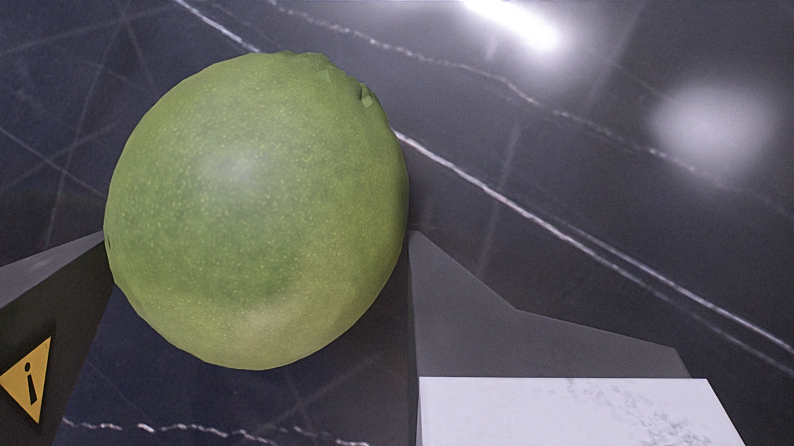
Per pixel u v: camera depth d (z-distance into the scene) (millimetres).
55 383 105
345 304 112
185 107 103
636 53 141
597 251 146
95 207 169
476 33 147
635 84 142
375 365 158
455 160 150
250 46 157
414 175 152
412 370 91
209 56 160
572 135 145
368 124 112
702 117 140
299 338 112
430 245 122
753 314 141
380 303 156
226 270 99
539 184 147
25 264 108
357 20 152
